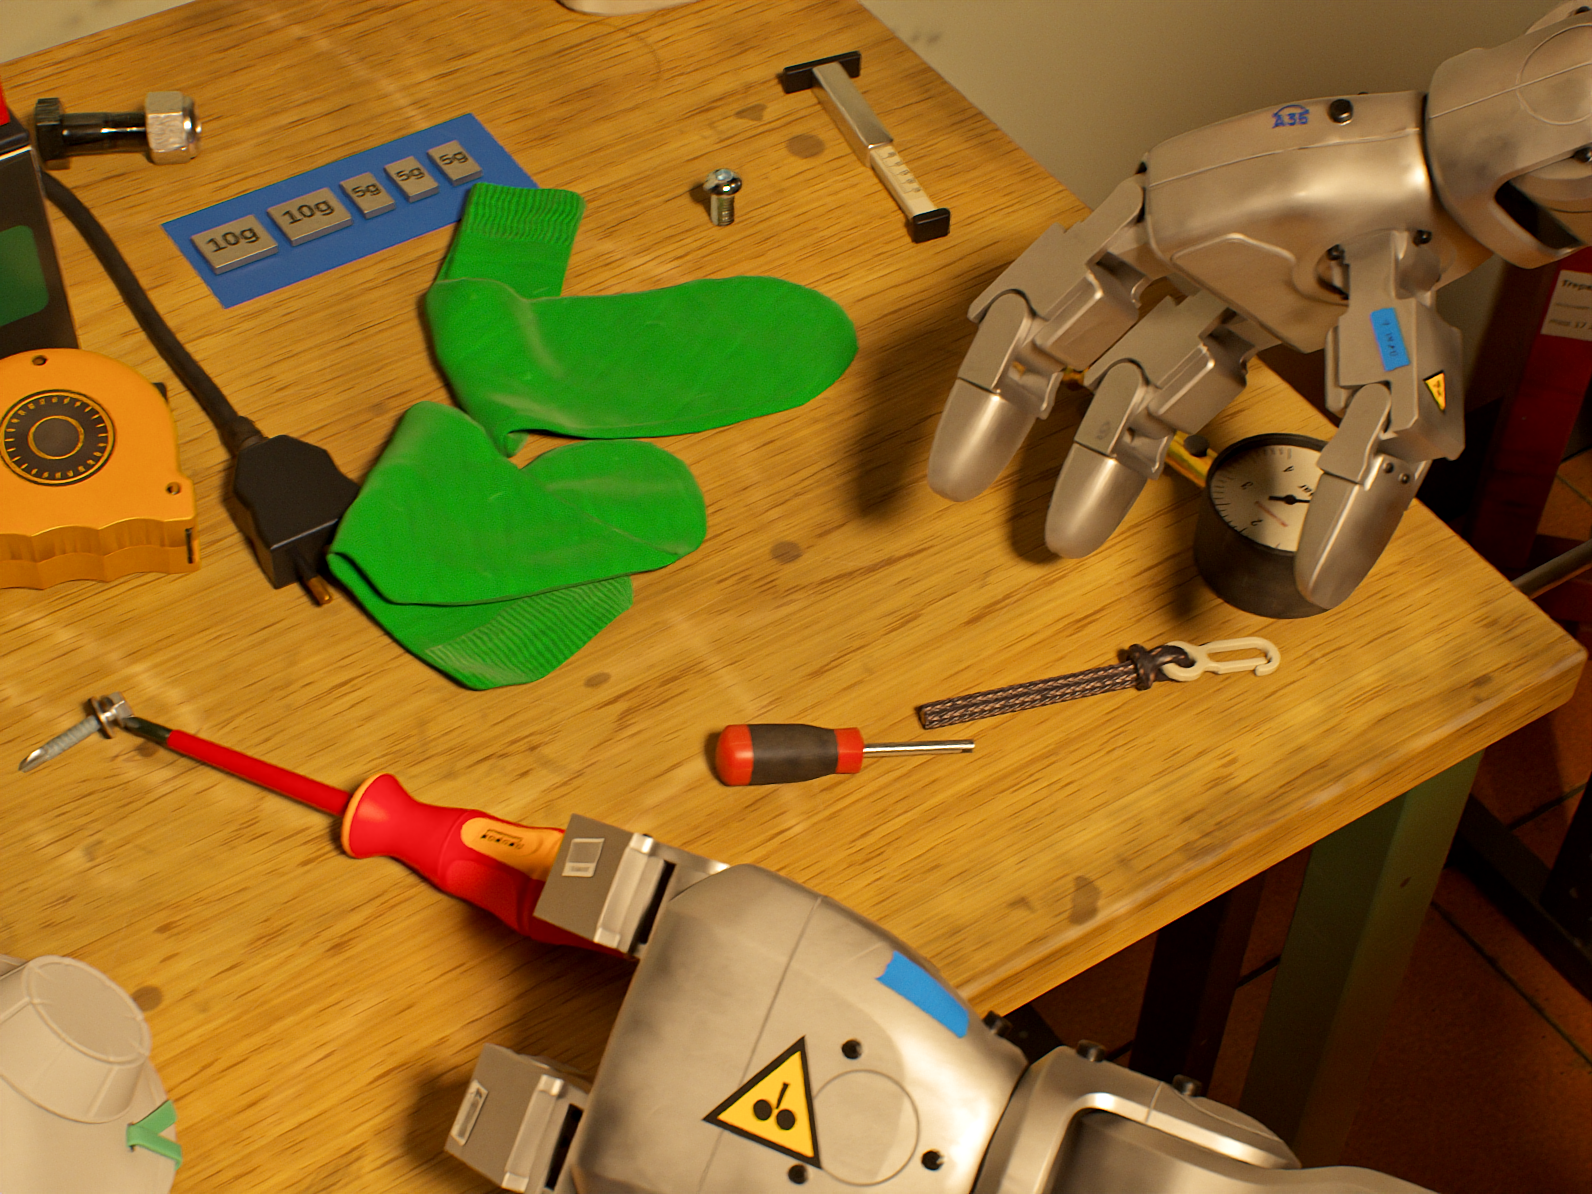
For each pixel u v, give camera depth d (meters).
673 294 0.884
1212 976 1.291
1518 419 1.652
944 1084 0.543
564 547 0.797
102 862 0.727
